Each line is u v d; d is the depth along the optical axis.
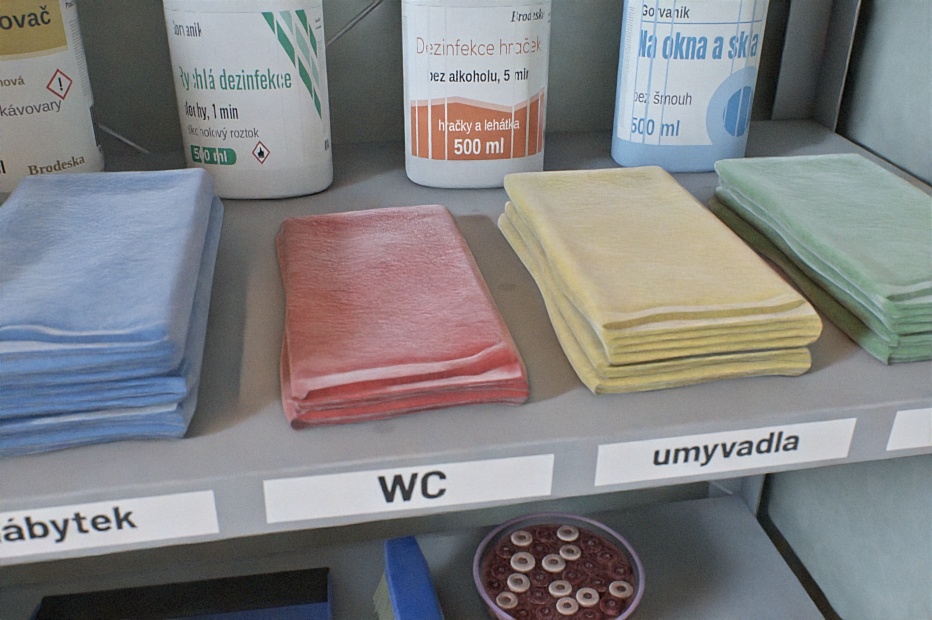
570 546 0.750
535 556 0.743
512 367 0.373
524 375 0.367
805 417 0.370
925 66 0.624
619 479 0.367
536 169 0.589
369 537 0.894
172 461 0.339
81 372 0.326
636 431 0.358
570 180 0.512
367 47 0.674
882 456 0.389
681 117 0.592
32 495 0.322
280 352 0.407
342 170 0.614
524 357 0.405
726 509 0.886
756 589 0.795
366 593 0.789
